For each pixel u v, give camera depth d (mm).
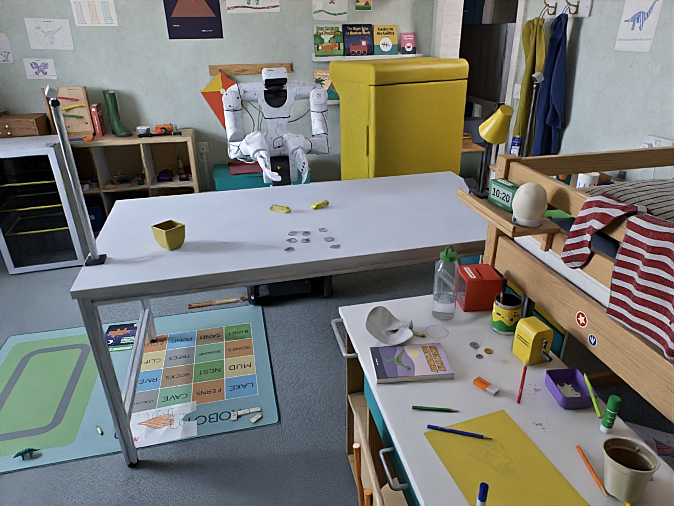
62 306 2892
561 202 1241
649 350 1014
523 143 2886
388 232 1844
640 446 901
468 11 6268
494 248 1579
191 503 1682
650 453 883
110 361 1634
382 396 1144
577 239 1171
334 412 2071
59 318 2772
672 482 921
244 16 3756
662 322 961
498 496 897
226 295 2987
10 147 3027
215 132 4080
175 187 4175
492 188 1399
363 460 1045
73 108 3669
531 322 1231
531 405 1111
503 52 4270
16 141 3187
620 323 1097
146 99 3849
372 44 4065
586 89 2436
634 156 1568
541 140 2650
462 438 1024
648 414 2038
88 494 1720
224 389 2205
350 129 3620
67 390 2211
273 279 1630
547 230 1241
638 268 1015
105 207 3762
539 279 1368
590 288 1218
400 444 1012
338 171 4481
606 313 1099
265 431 1978
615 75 2246
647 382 1028
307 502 1681
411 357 1252
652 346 1018
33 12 3439
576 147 2553
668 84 1983
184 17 3665
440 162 3634
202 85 3899
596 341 1167
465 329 1391
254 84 2471
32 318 2775
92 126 3706
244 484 1750
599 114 2369
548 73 2524
